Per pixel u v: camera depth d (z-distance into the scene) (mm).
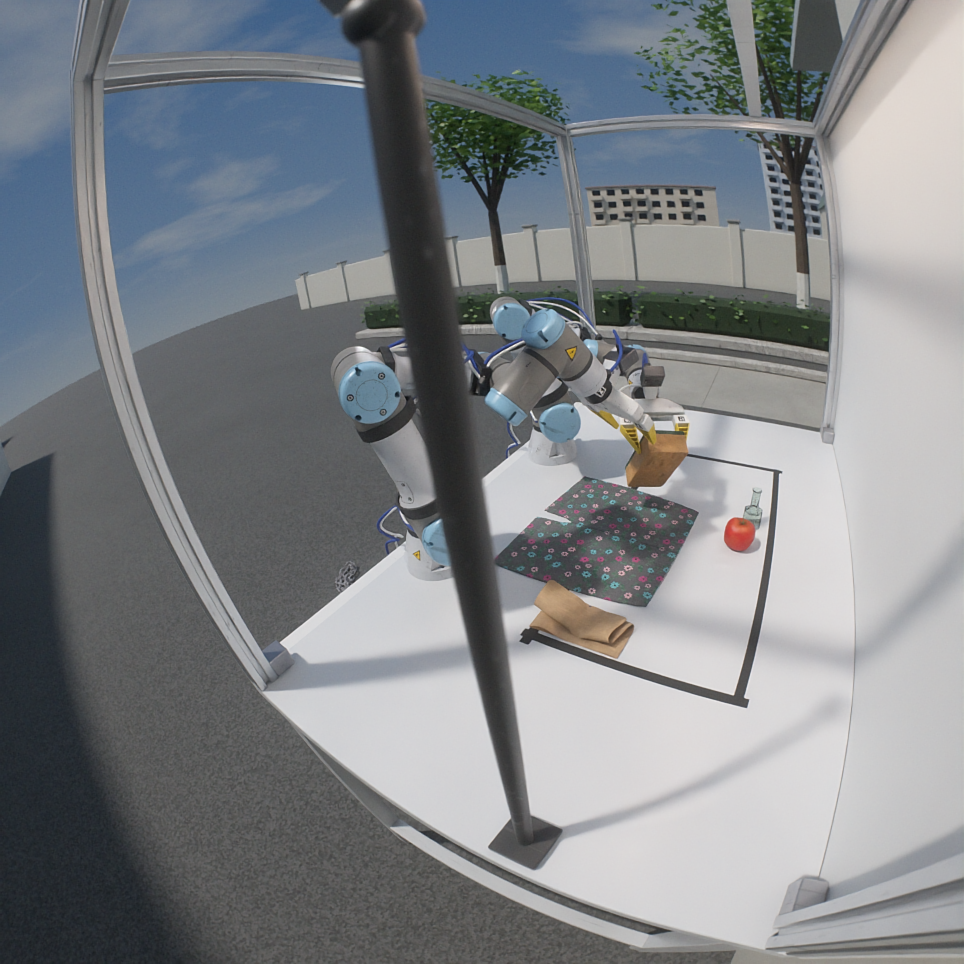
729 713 459
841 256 777
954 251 203
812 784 316
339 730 538
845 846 200
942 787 120
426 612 739
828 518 742
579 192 1179
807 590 600
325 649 682
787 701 440
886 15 144
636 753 449
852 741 326
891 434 479
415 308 125
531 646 642
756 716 440
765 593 626
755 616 591
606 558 789
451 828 397
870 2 142
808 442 1035
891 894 88
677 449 753
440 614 731
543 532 890
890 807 169
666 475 832
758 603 612
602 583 734
